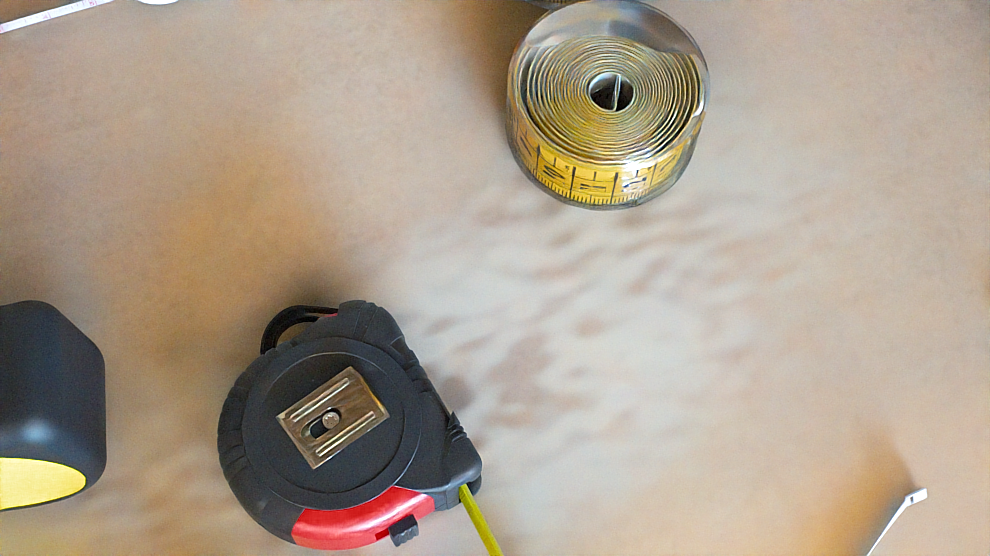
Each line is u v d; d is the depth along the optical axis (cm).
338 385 41.5
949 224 47.6
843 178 48.2
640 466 44.0
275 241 46.9
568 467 43.9
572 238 47.1
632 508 43.5
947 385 45.3
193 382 44.9
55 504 43.2
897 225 47.5
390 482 40.8
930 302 46.4
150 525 43.0
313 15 50.4
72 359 38.9
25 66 49.4
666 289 46.4
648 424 44.5
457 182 47.9
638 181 46.3
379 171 48.0
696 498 43.7
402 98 49.2
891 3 51.1
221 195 47.5
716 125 49.0
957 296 46.5
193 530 43.0
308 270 46.5
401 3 50.7
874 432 44.6
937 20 50.9
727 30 50.5
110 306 45.9
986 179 48.3
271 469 40.8
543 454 44.1
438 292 46.3
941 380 45.4
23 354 37.3
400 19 50.4
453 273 46.5
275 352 42.5
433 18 50.5
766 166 48.3
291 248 46.8
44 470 39.2
